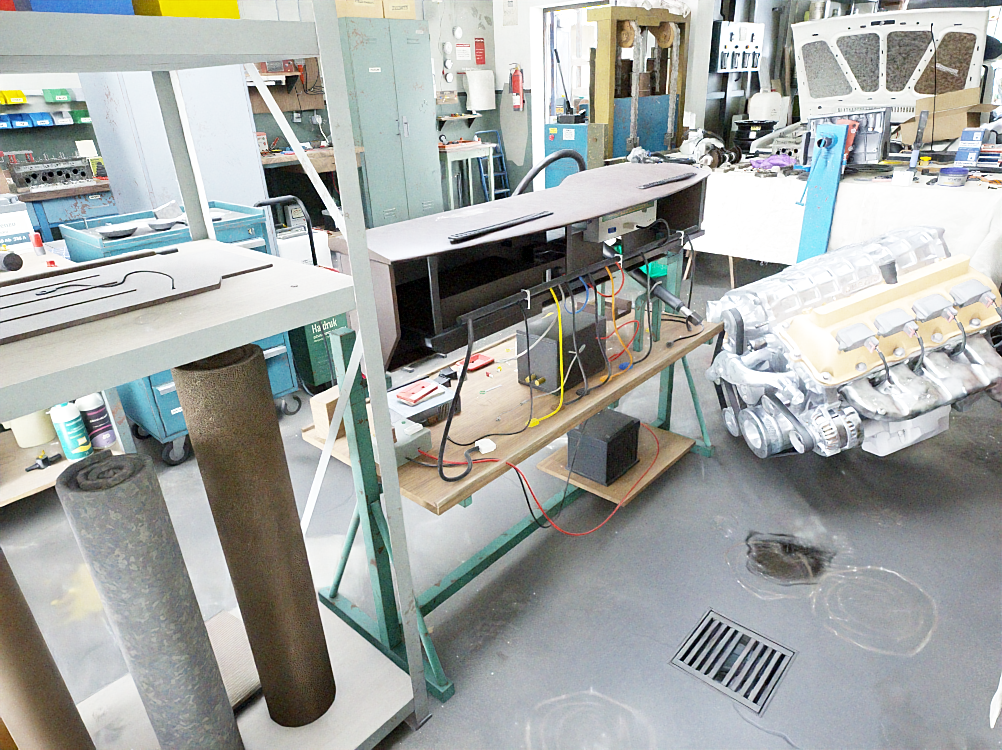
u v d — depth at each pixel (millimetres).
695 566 1973
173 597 1085
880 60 5197
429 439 1559
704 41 5787
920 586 1861
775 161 4183
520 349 1849
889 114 3543
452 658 1694
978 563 1937
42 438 2470
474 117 6975
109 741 1405
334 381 3194
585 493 2341
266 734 1405
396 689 1497
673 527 2146
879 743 1436
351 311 1365
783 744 1443
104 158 3188
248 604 1270
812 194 3633
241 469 1139
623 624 1776
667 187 1822
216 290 1063
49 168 3965
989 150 4072
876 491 2283
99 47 720
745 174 4025
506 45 7002
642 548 2057
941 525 2102
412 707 1481
